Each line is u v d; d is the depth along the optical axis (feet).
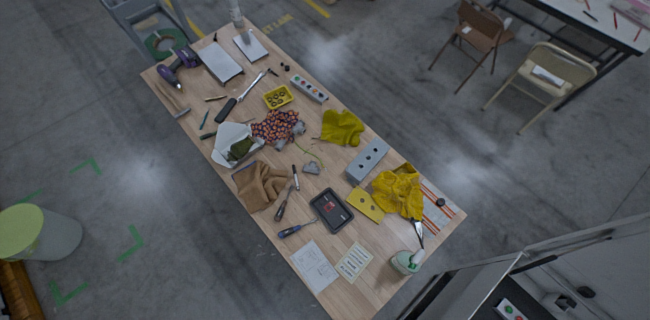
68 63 9.664
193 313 6.423
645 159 7.893
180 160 8.055
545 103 7.905
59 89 9.194
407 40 9.919
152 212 7.425
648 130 8.274
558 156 7.960
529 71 7.354
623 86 8.945
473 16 7.144
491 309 3.892
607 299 3.417
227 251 6.985
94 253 7.010
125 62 9.658
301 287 6.622
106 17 10.613
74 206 7.526
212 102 5.357
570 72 6.343
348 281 4.009
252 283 6.667
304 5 10.763
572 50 9.609
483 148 8.093
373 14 10.502
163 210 7.444
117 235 7.186
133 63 9.635
